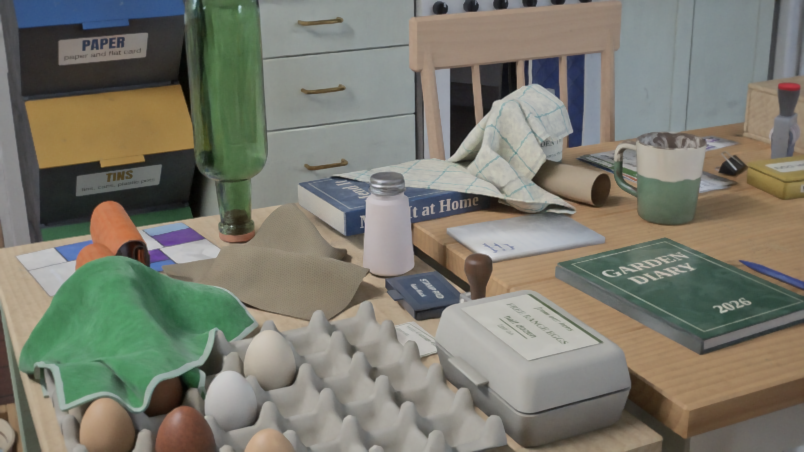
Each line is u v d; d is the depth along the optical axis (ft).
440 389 2.836
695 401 2.785
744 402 2.841
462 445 2.564
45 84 7.996
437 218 4.204
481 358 2.790
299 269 3.585
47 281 3.790
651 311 3.207
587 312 3.333
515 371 2.647
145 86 8.409
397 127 8.637
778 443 3.236
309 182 4.353
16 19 7.427
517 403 2.634
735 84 10.080
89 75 8.080
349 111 8.411
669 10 9.486
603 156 4.970
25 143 8.400
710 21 9.723
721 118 10.132
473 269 3.237
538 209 4.195
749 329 3.132
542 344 2.745
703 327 3.093
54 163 7.783
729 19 9.813
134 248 3.304
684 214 4.064
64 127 7.958
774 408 2.903
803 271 3.623
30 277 3.846
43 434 2.798
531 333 2.809
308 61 8.137
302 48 8.084
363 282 3.758
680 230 4.031
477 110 5.989
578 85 8.876
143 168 8.218
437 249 3.993
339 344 3.048
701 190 4.458
